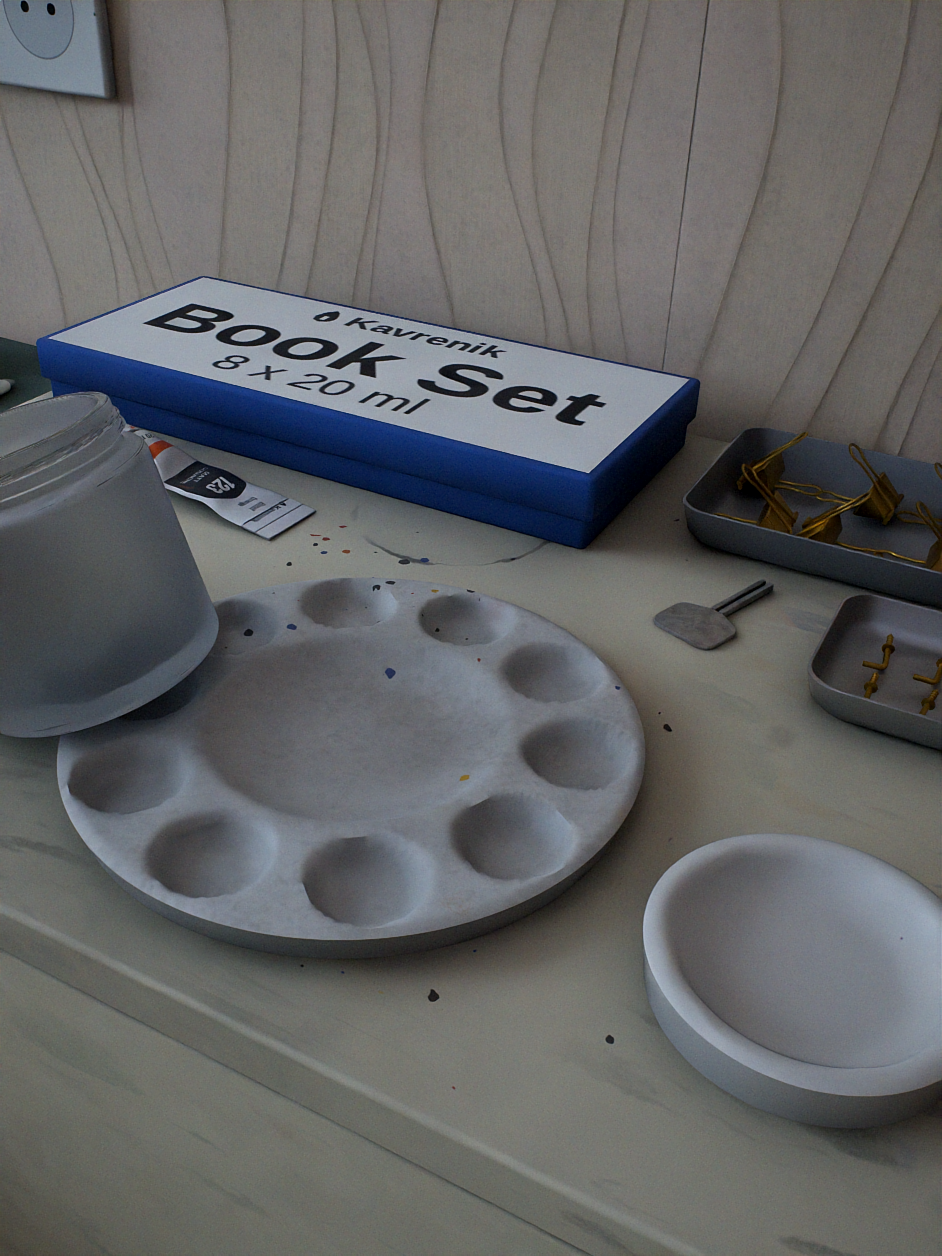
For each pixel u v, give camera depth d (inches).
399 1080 10.49
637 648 16.34
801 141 20.05
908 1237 9.44
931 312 20.32
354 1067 10.59
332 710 14.69
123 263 28.29
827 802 13.78
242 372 20.94
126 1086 12.70
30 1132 14.50
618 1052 10.81
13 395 27.08
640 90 20.90
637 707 15.21
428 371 21.26
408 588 16.64
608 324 23.20
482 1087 10.46
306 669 15.26
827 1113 10.11
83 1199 14.68
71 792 12.90
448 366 21.49
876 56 18.95
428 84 22.68
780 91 19.84
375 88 23.22
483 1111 10.26
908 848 13.18
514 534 18.97
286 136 24.64
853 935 11.82
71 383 22.06
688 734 14.77
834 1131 10.20
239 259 26.64
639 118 21.12
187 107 25.45
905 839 13.30
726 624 16.77
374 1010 11.12
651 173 21.47
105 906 12.09
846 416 21.83
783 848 12.35
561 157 22.11
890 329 20.77
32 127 27.69
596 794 13.11
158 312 23.46
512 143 22.43
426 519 19.30
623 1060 10.74
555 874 12.07
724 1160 9.95
